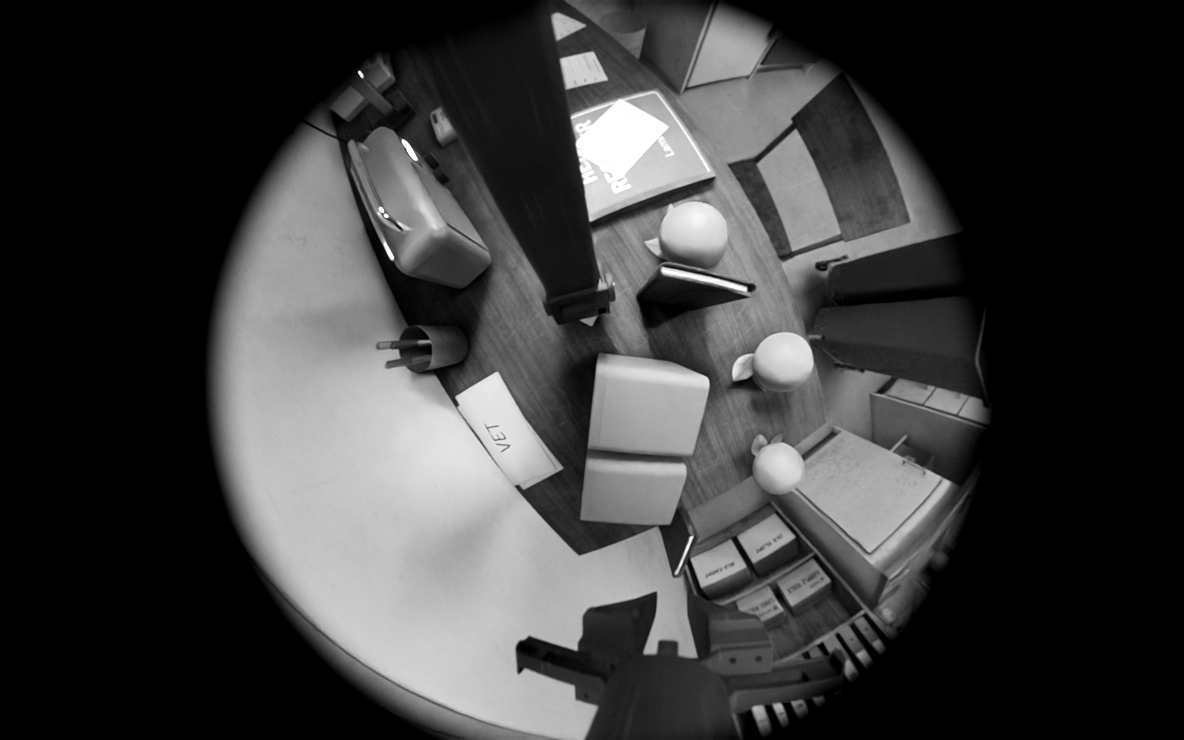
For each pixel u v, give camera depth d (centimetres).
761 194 53.0
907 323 45.8
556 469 41.4
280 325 14.2
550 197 10.2
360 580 12.3
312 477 13.2
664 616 64.1
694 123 27.6
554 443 40.5
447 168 29.8
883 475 69.7
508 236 33.0
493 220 32.3
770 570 105.7
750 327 35.5
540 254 14.3
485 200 31.5
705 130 84.1
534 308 35.5
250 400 9.7
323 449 15.5
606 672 7.0
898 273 49.9
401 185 17.5
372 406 23.7
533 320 36.0
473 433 41.0
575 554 47.1
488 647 17.8
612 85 26.0
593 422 23.2
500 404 38.5
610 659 7.1
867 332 62.9
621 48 23.3
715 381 37.7
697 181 28.5
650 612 11.6
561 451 40.9
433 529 23.1
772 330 35.5
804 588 73.3
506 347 36.9
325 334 20.0
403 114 24.3
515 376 38.0
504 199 9.6
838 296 84.5
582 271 17.2
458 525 26.8
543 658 7.6
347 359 22.3
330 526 12.6
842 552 67.5
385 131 15.8
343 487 15.8
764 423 39.3
